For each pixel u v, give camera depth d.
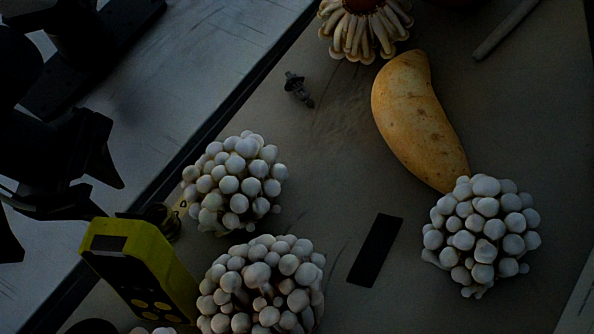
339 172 1.105
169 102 1.233
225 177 1.036
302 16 1.255
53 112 1.265
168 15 1.315
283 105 1.177
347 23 1.118
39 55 0.931
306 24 1.269
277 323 0.956
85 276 1.158
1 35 0.914
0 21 1.402
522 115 1.078
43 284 1.138
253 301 0.962
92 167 1.058
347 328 1.001
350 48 1.133
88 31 1.257
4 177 1.242
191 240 1.111
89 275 1.162
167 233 1.101
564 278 0.966
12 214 1.206
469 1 1.116
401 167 1.085
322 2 1.179
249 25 1.264
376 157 1.102
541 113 1.073
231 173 1.042
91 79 1.285
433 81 1.135
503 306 0.968
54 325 1.152
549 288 0.965
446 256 0.935
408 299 1.000
